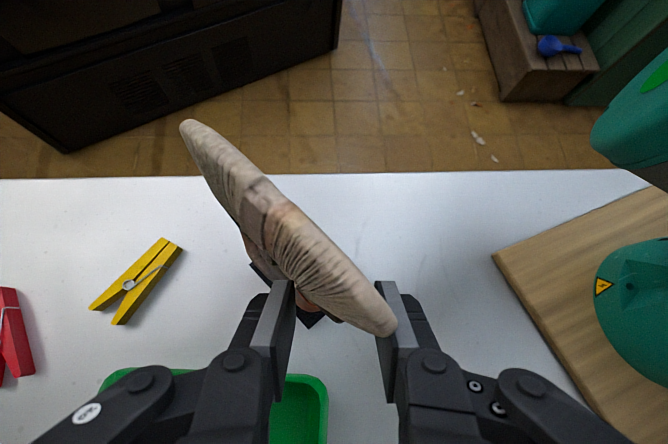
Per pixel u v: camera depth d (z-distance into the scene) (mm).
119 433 56
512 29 1349
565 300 249
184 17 984
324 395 180
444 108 1409
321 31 1337
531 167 1329
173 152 1246
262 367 72
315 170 1259
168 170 1218
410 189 286
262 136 1298
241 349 75
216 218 265
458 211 282
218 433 52
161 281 245
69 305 235
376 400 226
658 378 223
